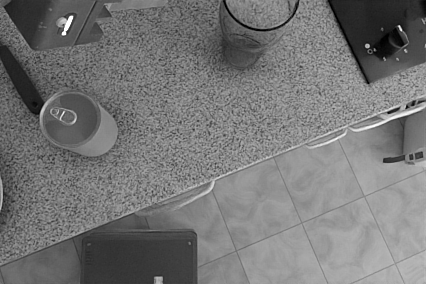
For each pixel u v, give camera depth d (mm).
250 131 495
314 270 1349
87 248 1090
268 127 497
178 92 499
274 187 1395
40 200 465
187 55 509
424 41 524
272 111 501
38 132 480
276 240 1361
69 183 471
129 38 509
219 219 1364
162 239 1106
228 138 492
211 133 492
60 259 1311
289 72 512
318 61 517
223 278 1328
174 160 483
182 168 481
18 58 496
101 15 197
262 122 498
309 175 1409
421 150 1216
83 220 464
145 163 480
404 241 1384
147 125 489
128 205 470
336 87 512
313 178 1408
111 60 502
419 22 529
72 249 1319
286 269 1344
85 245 1091
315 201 1393
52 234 459
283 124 499
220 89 503
